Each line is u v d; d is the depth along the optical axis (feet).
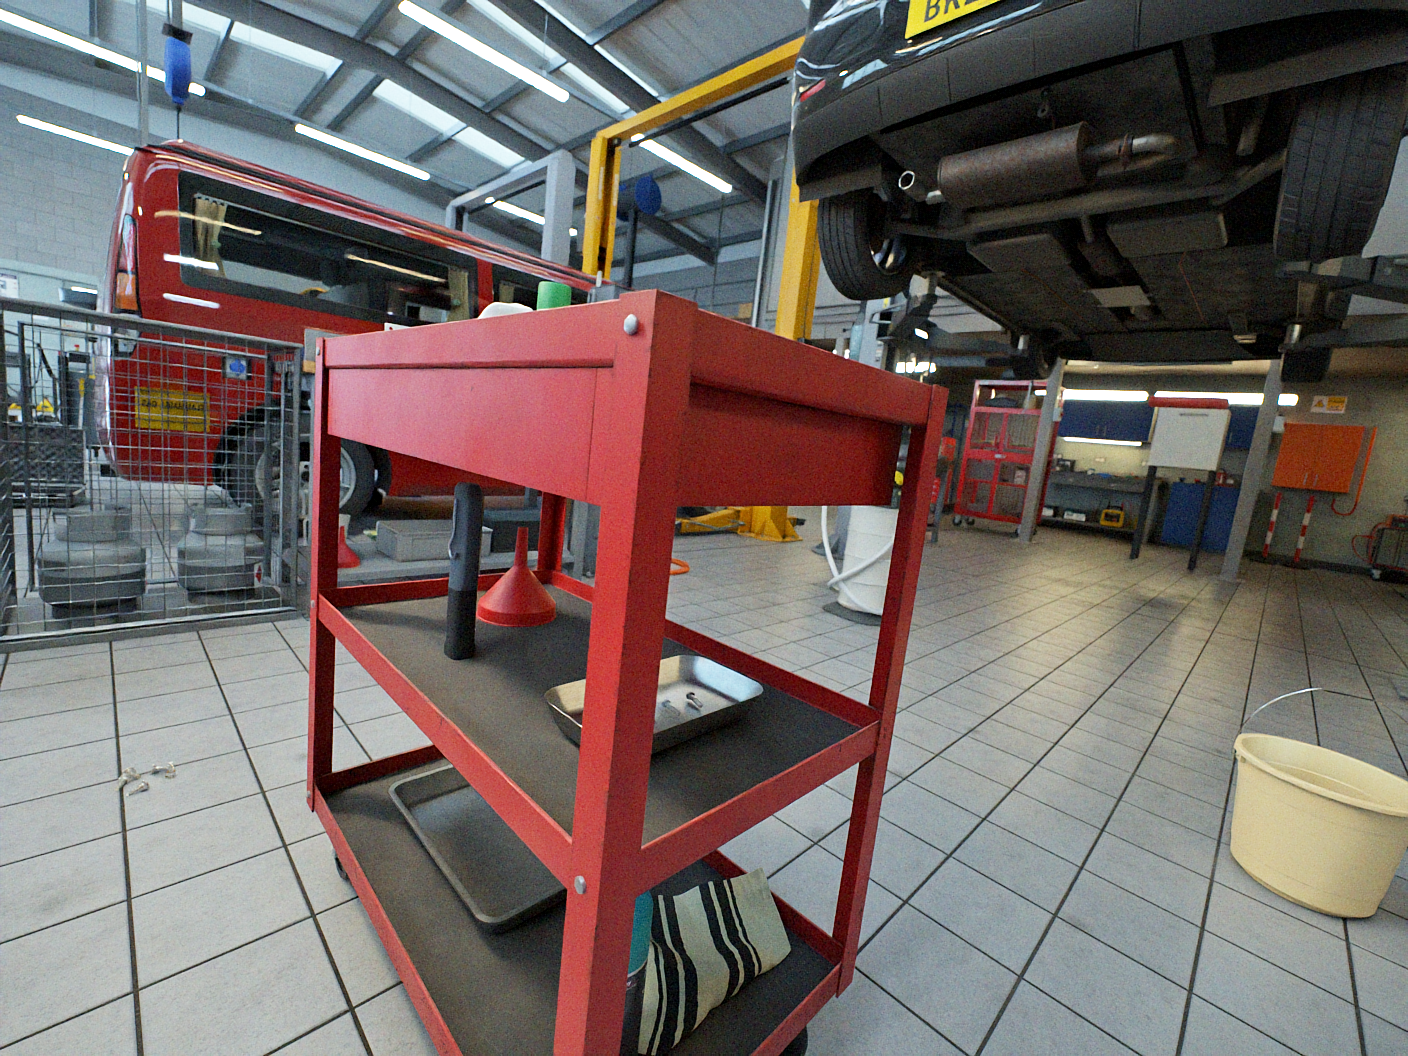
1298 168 5.368
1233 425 26.452
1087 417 30.270
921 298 10.447
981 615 10.692
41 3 28.859
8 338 33.259
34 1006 2.428
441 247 11.719
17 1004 2.428
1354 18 4.720
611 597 1.263
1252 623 12.615
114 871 3.128
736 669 2.851
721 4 24.541
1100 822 4.593
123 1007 2.461
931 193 7.353
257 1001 2.546
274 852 3.377
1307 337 10.655
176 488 14.370
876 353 14.377
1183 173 7.547
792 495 1.816
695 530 15.819
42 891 2.961
